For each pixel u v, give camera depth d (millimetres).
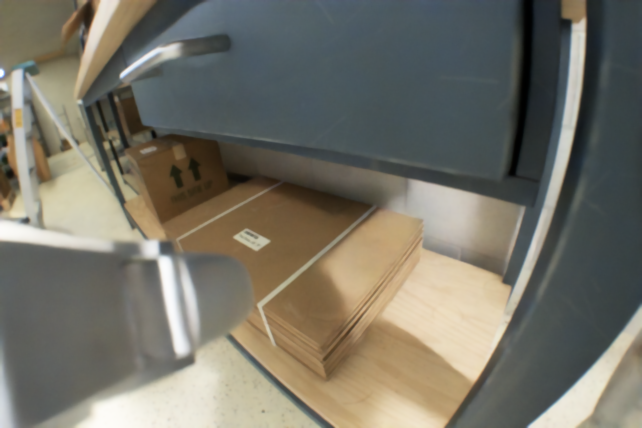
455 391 438
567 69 373
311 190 960
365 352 554
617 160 50
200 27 155
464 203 716
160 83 239
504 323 720
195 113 209
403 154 101
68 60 5260
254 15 120
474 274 702
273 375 545
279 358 563
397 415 421
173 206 1141
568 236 68
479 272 705
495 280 667
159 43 207
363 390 477
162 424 558
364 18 87
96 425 523
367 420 422
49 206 2143
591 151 55
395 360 525
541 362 88
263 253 674
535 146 81
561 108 412
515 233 640
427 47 78
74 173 3157
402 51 84
